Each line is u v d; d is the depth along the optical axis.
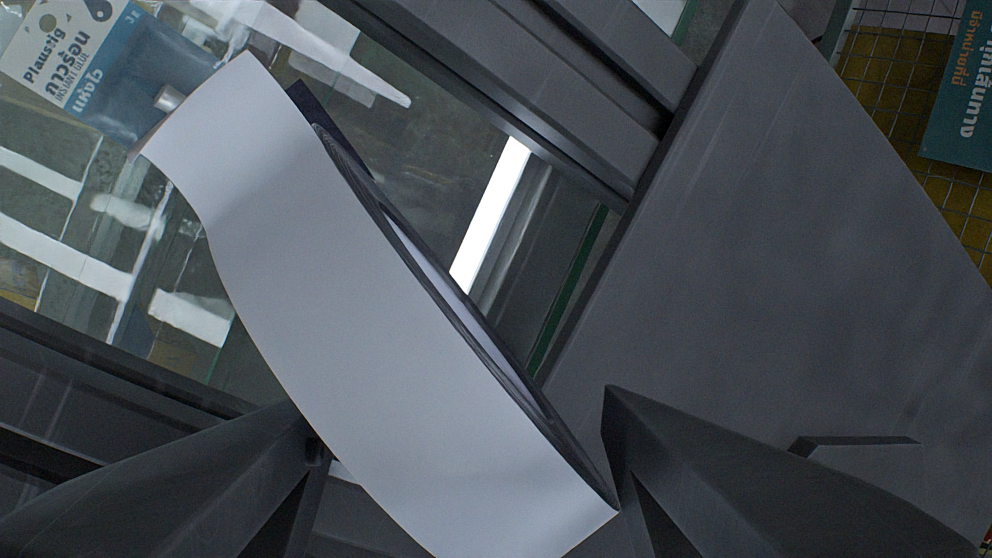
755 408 0.273
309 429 0.126
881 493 0.088
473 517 0.117
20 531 0.074
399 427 0.112
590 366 0.228
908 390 0.330
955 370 0.352
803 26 1.690
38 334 0.178
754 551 0.082
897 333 0.313
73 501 0.083
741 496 0.091
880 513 0.082
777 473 0.097
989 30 1.246
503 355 0.178
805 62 0.244
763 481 0.095
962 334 0.347
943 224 0.313
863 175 0.274
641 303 0.232
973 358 0.361
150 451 0.101
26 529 0.074
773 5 0.231
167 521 0.081
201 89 0.124
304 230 0.119
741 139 0.237
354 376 0.112
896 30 1.479
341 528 0.206
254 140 0.133
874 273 0.292
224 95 0.129
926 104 1.346
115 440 0.170
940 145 1.275
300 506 0.122
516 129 0.235
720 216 0.240
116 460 0.171
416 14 0.182
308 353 0.113
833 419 0.302
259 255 0.120
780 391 0.278
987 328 0.362
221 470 0.097
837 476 0.094
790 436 0.289
